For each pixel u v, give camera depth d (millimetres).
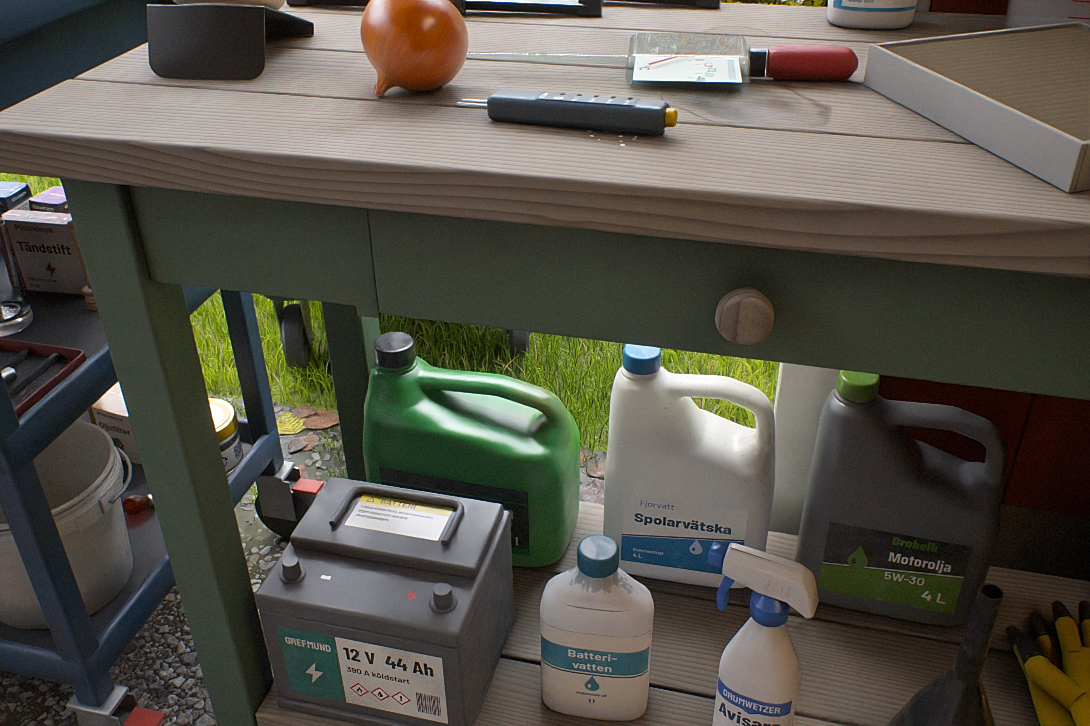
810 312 656
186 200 744
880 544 1089
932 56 729
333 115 724
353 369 1248
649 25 914
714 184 609
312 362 1901
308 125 707
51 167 717
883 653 1112
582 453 1692
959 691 895
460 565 988
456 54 732
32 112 740
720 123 698
